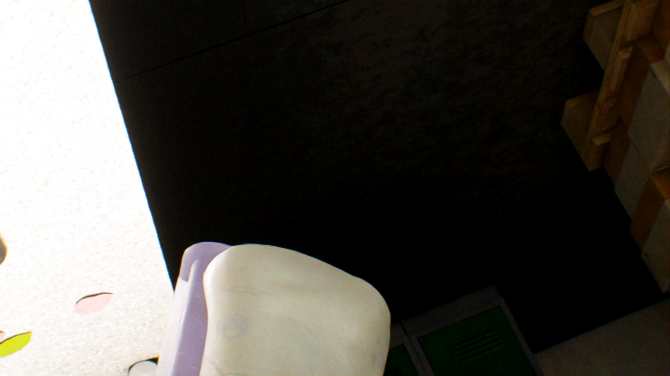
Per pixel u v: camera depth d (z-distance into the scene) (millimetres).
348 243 3230
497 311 3794
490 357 3727
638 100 2704
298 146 2746
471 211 3365
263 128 2632
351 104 2691
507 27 2688
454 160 3088
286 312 75
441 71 2727
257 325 73
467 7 2565
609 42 2718
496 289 3839
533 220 3577
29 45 675
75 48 692
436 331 3769
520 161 3237
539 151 3233
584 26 2808
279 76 2501
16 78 693
